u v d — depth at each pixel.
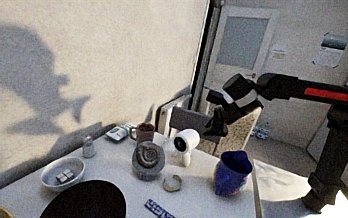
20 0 0.275
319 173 0.405
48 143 0.428
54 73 0.387
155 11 0.707
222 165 0.392
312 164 1.817
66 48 0.395
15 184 0.344
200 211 0.360
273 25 1.818
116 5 0.496
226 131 0.392
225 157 0.443
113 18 0.503
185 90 1.644
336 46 1.656
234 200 0.403
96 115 0.574
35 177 0.375
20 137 0.354
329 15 1.601
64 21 0.367
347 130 0.318
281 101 2.164
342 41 1.610
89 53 0.464
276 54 2.021
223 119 0.428
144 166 0.434
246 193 0.431
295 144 2.228
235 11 1.967
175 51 1.073
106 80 0.566
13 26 0.280
